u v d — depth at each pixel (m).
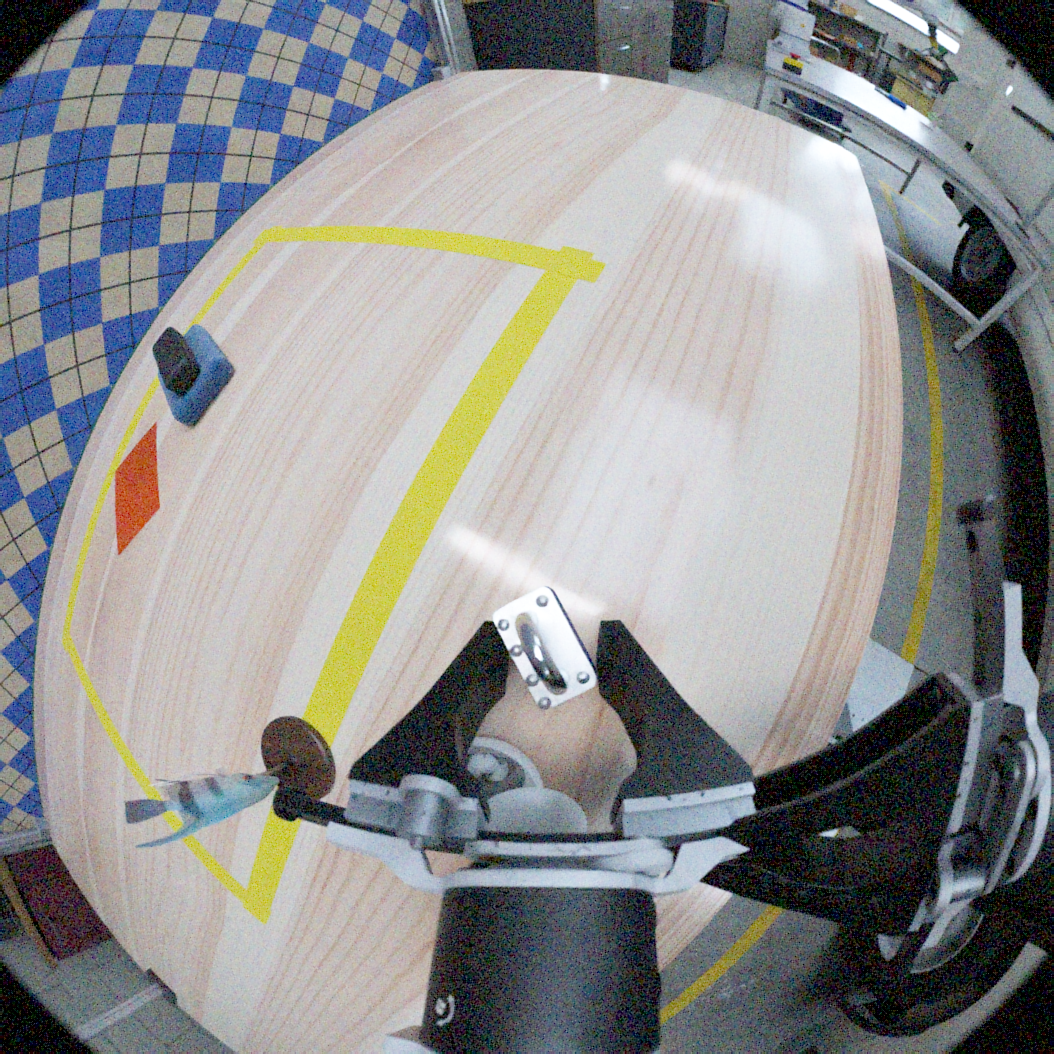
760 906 0.623
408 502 0.202
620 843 0.069
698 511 0.184
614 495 0.190
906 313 0.966
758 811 0.082
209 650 0.198
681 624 0.173
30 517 0.215
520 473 0.198
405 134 0.324
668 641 0.172
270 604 0.199
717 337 0.204
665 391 0.199
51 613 0.237
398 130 0.332
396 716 0.178
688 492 0.186
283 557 0.204
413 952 0.140
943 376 0.889
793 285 0.209
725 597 0.173
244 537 0.211
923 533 0.801
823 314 0.201
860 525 0.170
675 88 0.319
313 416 0.223
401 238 0.256
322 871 0.158
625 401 0.201
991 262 0.608
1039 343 0.413
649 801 0.087
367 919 0.148
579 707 0.170
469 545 0.193
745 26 1.394
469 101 0.339
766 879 0.066
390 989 0.129
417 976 0.133
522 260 0.233
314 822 0.091
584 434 0.199
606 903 0.055
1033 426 0.754
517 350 0.215
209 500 0.222
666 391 0.199
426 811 0.080
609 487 0.191
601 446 0.196
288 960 0.136
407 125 0.334
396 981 0.132
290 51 0.182
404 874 0.075
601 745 0.165
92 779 0.184
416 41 0.300
